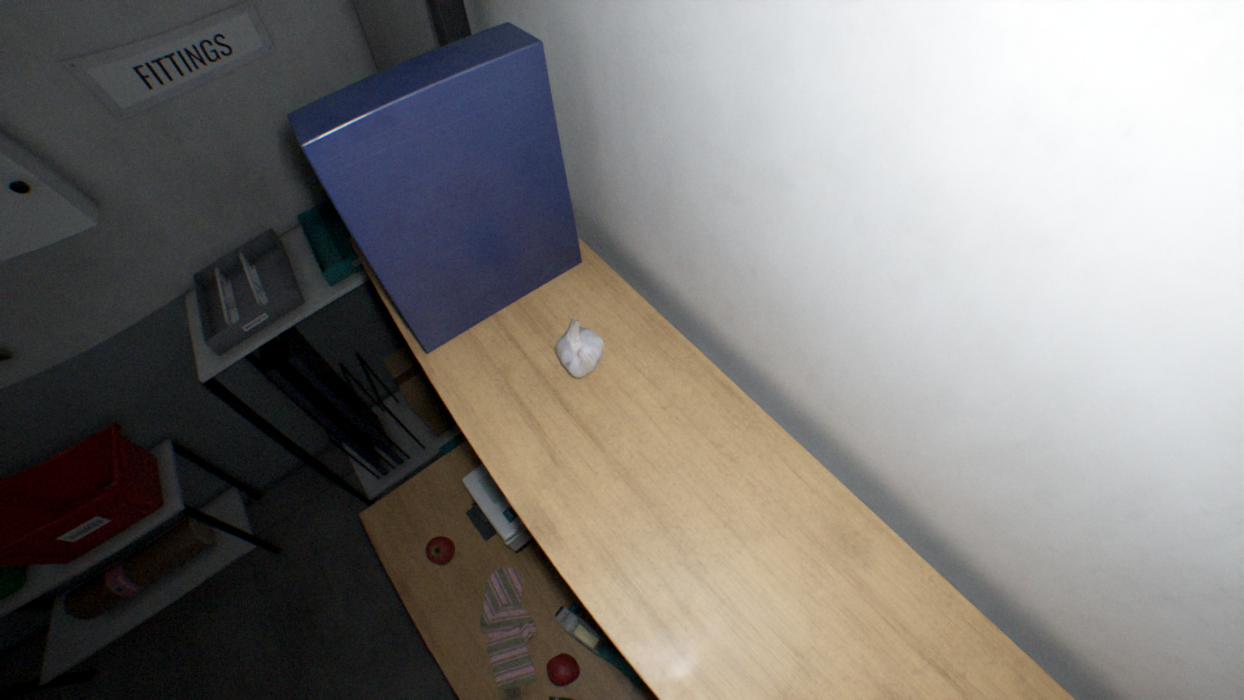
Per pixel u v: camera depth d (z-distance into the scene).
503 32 0.484
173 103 1.115
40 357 1.207
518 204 0.578
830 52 0.299
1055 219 0.242
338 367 2.062
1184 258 0.195
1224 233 0.177
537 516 0.509
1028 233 0.259
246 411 1.389
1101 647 0.354
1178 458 0.238
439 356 0.628
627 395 0.594
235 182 1.356
